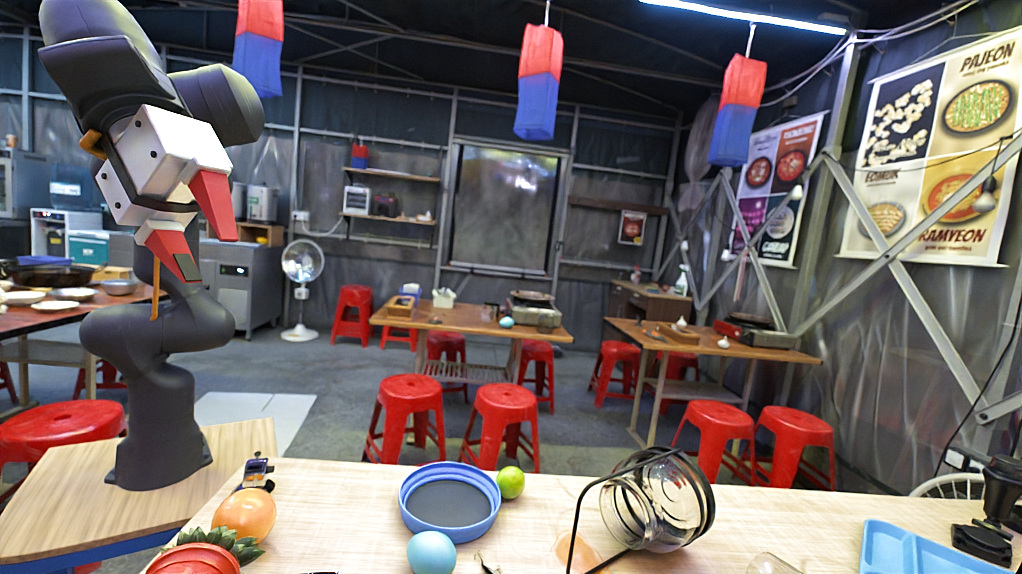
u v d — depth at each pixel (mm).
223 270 3400
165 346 833
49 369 2627
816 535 754
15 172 3389
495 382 2268
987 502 832
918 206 1898
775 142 2835
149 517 772
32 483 821
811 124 2547
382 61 3924
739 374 3357
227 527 543
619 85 4075
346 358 3453
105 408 1426
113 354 790
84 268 2016
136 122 354
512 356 2514
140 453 838
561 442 2462
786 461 1967
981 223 1654
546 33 2053
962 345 2810
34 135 3760
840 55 2362
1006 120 1606
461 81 4005
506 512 718
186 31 3762
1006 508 806
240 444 1034
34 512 749
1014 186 2619
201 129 391
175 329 834
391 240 4101
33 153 3517
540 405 2965
